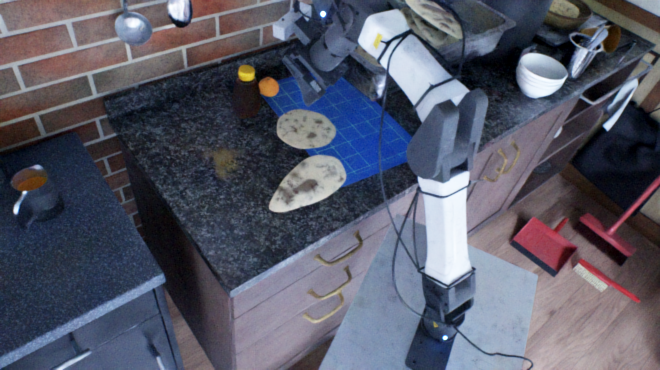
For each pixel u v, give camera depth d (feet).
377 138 4.201
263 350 4.363
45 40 3.314
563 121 5.874
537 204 7.894
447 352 2.762
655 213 7.433
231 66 4.413
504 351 2.846
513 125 4.607
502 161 5.268
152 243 5.052
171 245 4.201
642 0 6.431
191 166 3.704
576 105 6.425
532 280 3.232
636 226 7.729
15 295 2.845
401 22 2.285
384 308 2.945
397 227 3.404
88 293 2.914
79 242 3.152
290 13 2.751
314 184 3.659
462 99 2.159
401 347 2.782
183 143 3.867
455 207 2.336
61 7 3.239
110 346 3.388
